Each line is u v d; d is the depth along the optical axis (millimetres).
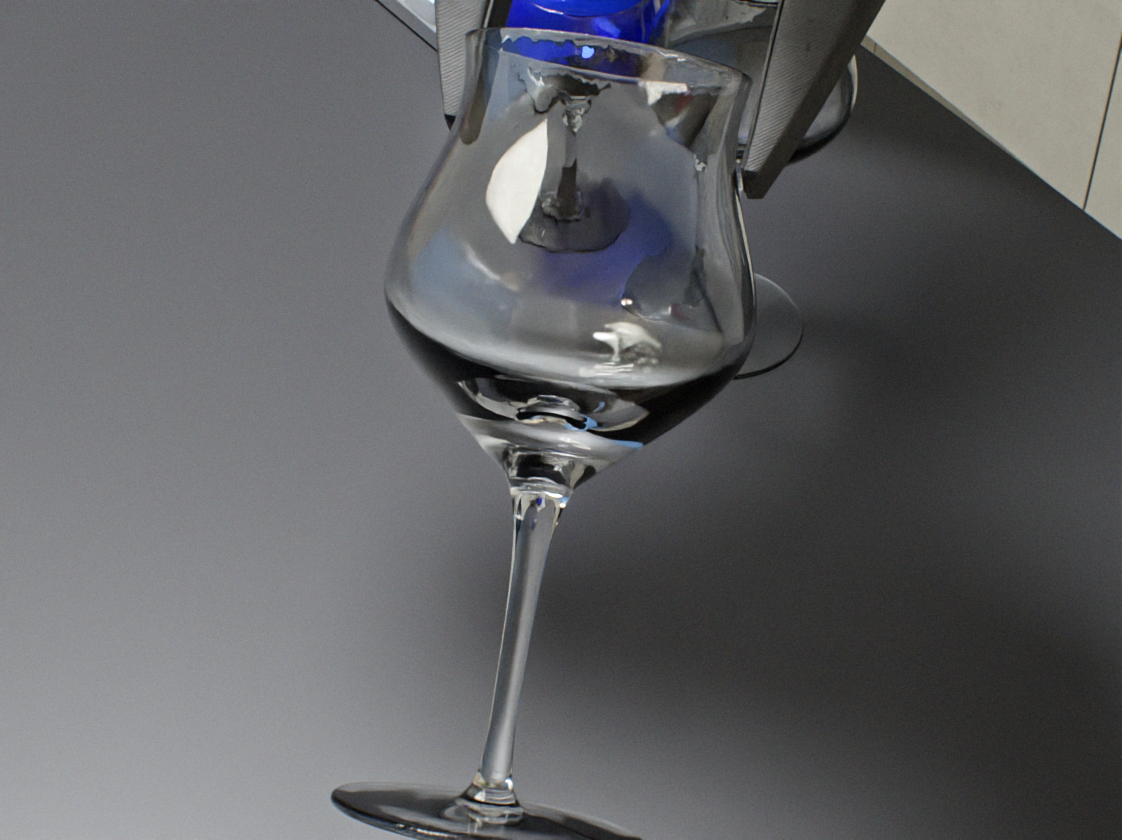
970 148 1436
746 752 1101
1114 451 1258
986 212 1393
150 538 1170
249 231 1338
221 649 1123
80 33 1461
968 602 1175
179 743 1082
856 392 1277
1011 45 2627
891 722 1118
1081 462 1250
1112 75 2513
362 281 1314
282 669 1117
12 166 1366
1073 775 1102
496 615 1150
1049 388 1289
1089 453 1256
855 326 1314
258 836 1049
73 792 1058
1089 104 2555
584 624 1150
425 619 1145
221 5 1490
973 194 1404
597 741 1100
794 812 1078
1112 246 1379
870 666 1142
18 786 1057
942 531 1208
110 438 1216
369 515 1191
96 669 1109
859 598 1173
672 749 1099
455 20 742
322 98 1428
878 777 1095
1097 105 2545
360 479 1208
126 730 1085
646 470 1226
